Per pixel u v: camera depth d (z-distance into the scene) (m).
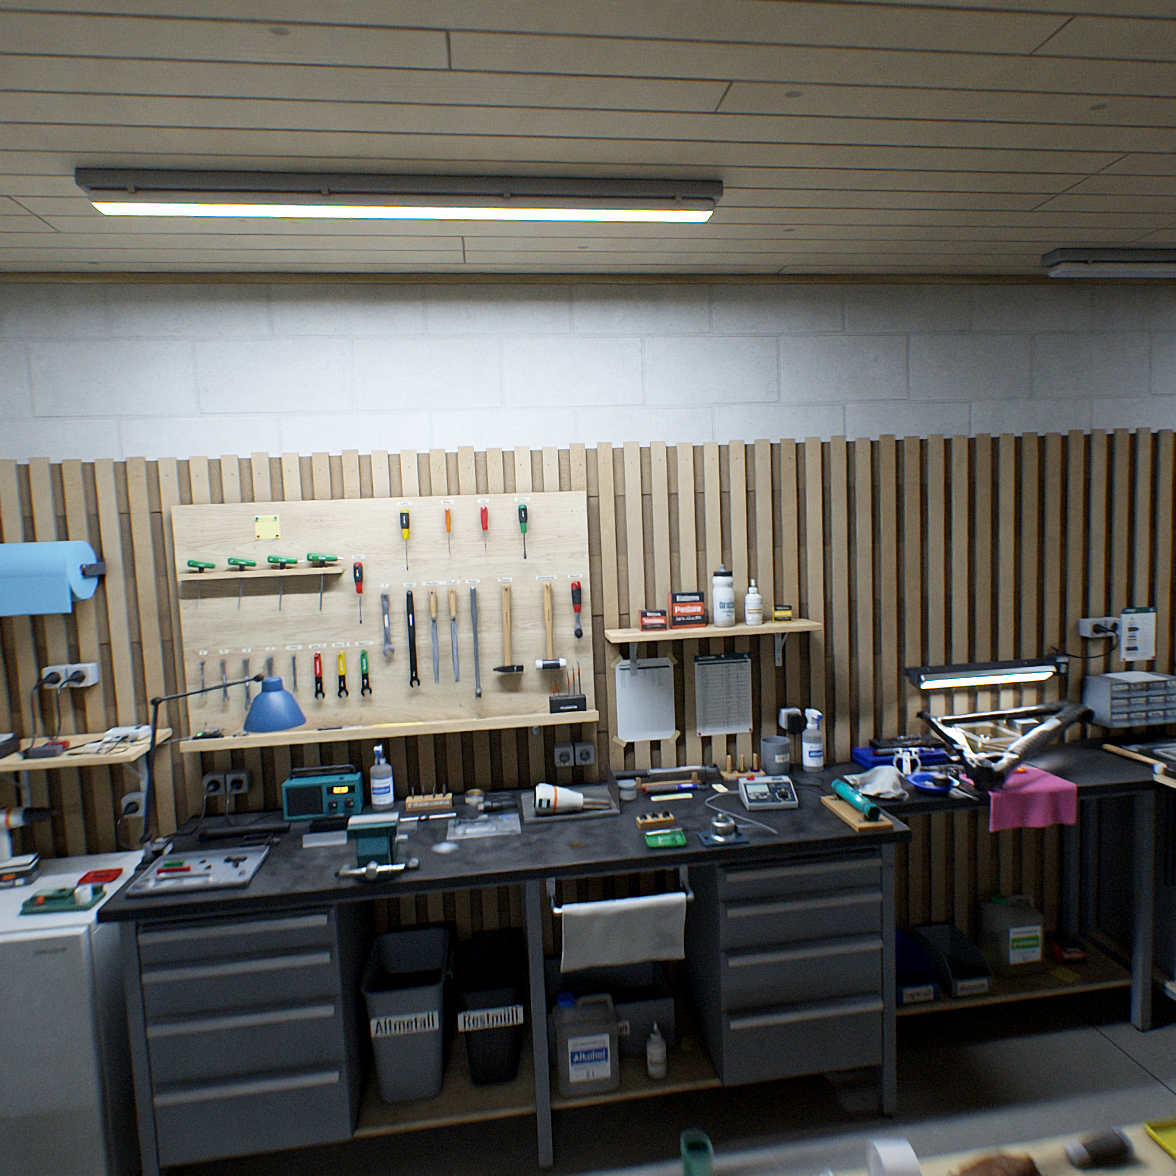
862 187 2.062
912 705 2.933
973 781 2.509
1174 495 3.038
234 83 1.472
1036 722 2.854
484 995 2.282
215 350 2.551
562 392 2.717
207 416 2.565
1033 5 1.338
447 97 1.550
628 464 2.712
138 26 1.297
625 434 2.759
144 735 2.444
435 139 1.715
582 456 2.688
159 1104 2.019
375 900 2.708
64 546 2.329
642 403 2.759
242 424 2.580
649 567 2.767
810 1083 2.517
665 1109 2.432
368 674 2.588
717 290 2.765
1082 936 3.073
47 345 2.481
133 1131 2.231
